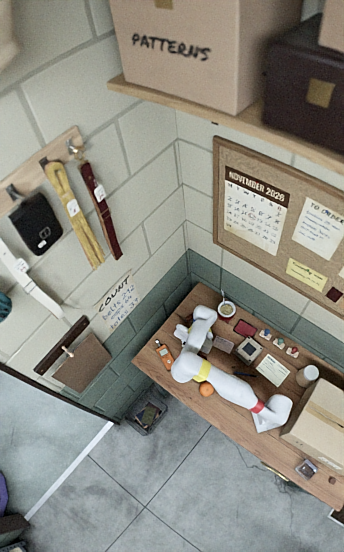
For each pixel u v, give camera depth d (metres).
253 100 0.568
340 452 1.147
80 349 1.218
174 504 1.995
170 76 0.577
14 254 0.799
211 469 2.097
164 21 0.480
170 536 1.881
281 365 1.588
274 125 0.511
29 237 0.724
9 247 0.774
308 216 0.954
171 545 1.847
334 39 0.356
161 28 0.496
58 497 2.065
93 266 1.015
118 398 2.024
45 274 0.936
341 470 1.206
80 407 1.593
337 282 1.078
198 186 1.245
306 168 0.845
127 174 0.997
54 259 0.936
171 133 1.057
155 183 1.144
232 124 0.560
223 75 0.499
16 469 2.183
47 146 0.694
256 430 1.443
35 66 0.564
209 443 2.193
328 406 1.250
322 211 0.900
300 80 0.417
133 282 1.386
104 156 0.875
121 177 0.983
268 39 0.485
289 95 0.448
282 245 1.146
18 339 0.976
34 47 0.536
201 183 1.218
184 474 2.098
